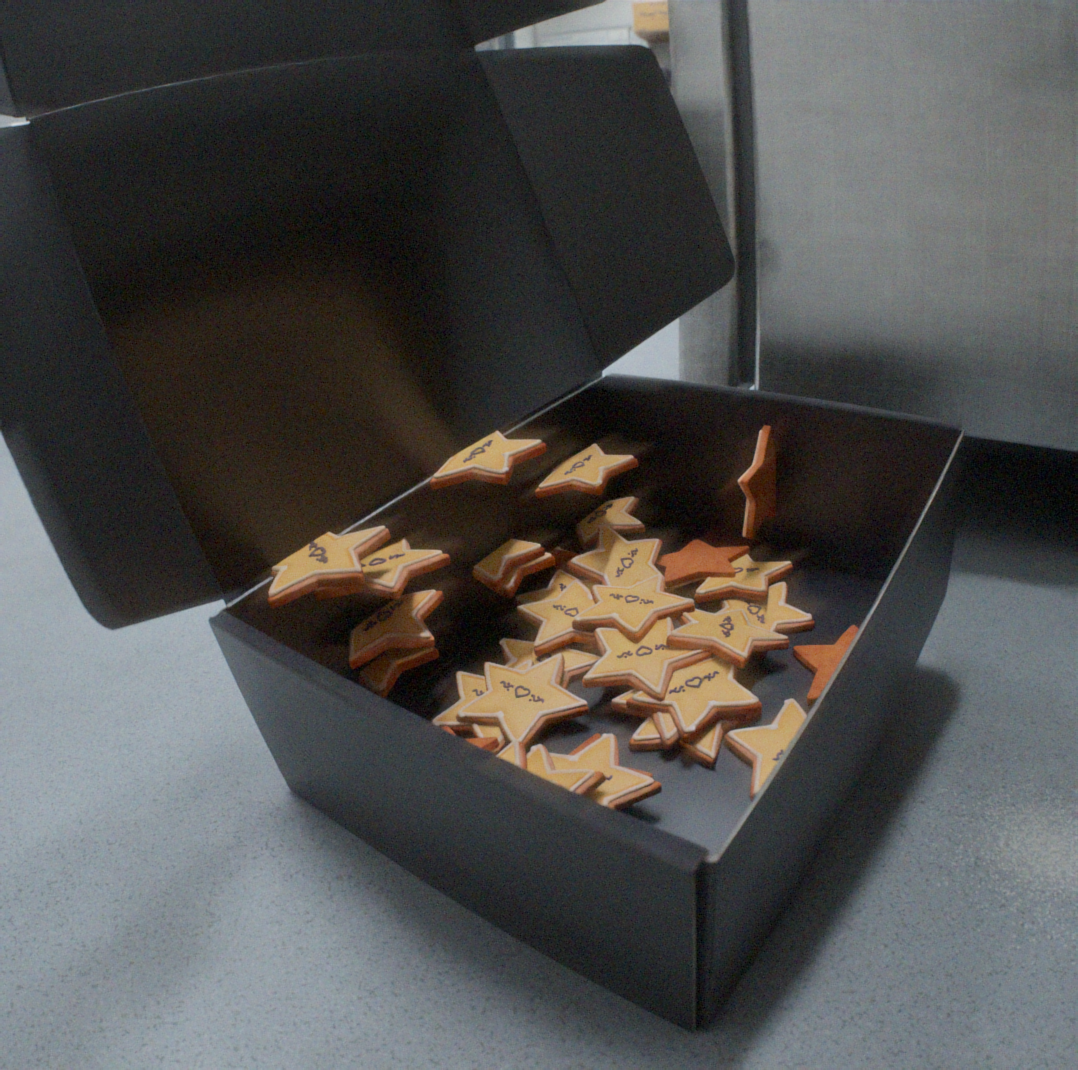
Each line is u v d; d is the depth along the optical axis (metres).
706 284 0.512
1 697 0.467
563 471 0.503
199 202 0.331
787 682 0.407
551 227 0.501
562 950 0.273
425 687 0.452
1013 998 0.233
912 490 0.428
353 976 0.278
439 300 0.435
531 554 0.478
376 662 0.420
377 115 0.405
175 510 0.321
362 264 0.398
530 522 0.504
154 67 0.308
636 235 0.502
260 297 0.356
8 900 0.295
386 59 0.409
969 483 0.824
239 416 0.348
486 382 0.458
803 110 0.519
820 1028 0.241
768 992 0.261
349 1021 0.256
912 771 0.377
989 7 0.419
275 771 0.407
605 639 0.429
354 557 0.348
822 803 0.282
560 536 0.533
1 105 0.252
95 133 0.291
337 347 0.387
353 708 0.272
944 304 0.525
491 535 0.477
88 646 0.541
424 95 0.429
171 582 0.291
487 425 0.457
